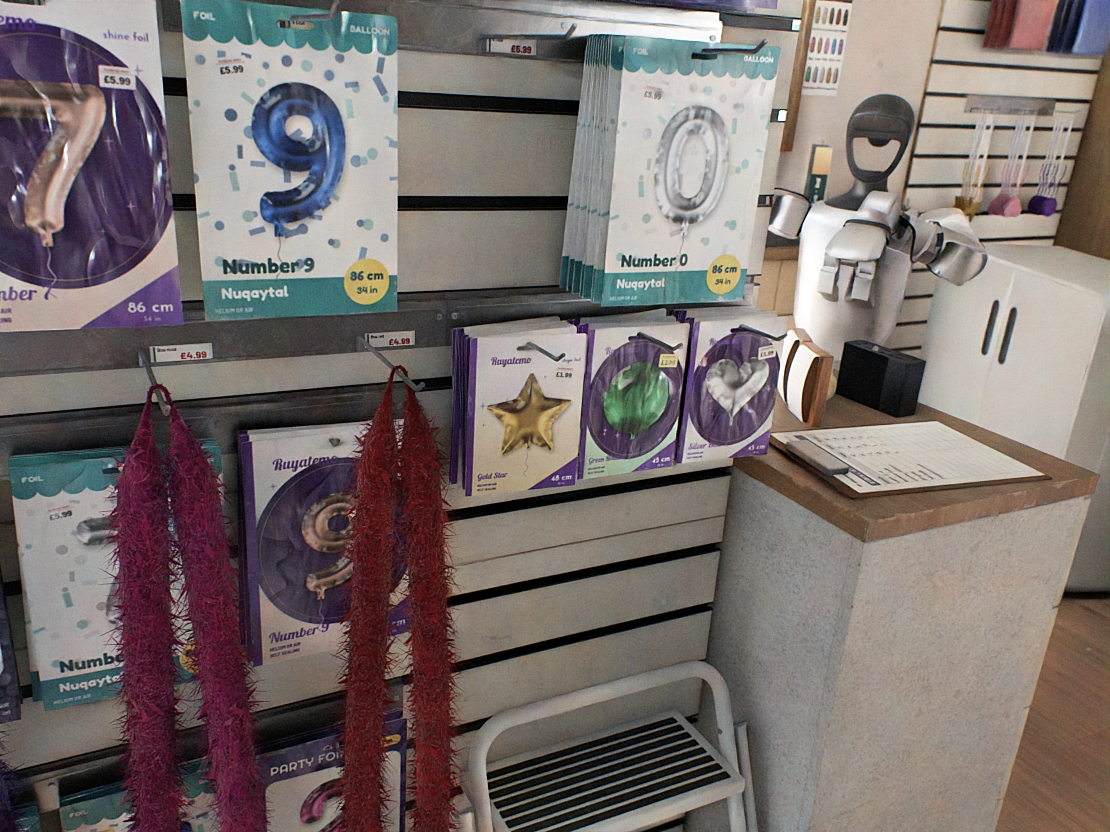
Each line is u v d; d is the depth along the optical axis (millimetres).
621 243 996
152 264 813
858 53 3065
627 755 1334
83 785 1039
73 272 791
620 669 1365
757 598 1346
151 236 805
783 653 1310
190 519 823
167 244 813
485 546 1179
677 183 996
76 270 791
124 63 754
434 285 1027
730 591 1400
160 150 785
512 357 1020
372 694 998
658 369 1118
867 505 1186
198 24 778
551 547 1229
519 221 1047
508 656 1262
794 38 1131
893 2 3059
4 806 850
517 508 1182
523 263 1067
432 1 924
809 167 2997
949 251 1568
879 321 1799
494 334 1021
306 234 872
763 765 1380
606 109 967
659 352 1111
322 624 1060
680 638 1401
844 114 3124
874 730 1300
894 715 1309
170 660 889
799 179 3132
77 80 745
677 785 1286
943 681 1335
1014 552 1305
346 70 840
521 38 873
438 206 1012
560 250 1083
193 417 954
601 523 1254
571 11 991
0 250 764
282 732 1133
